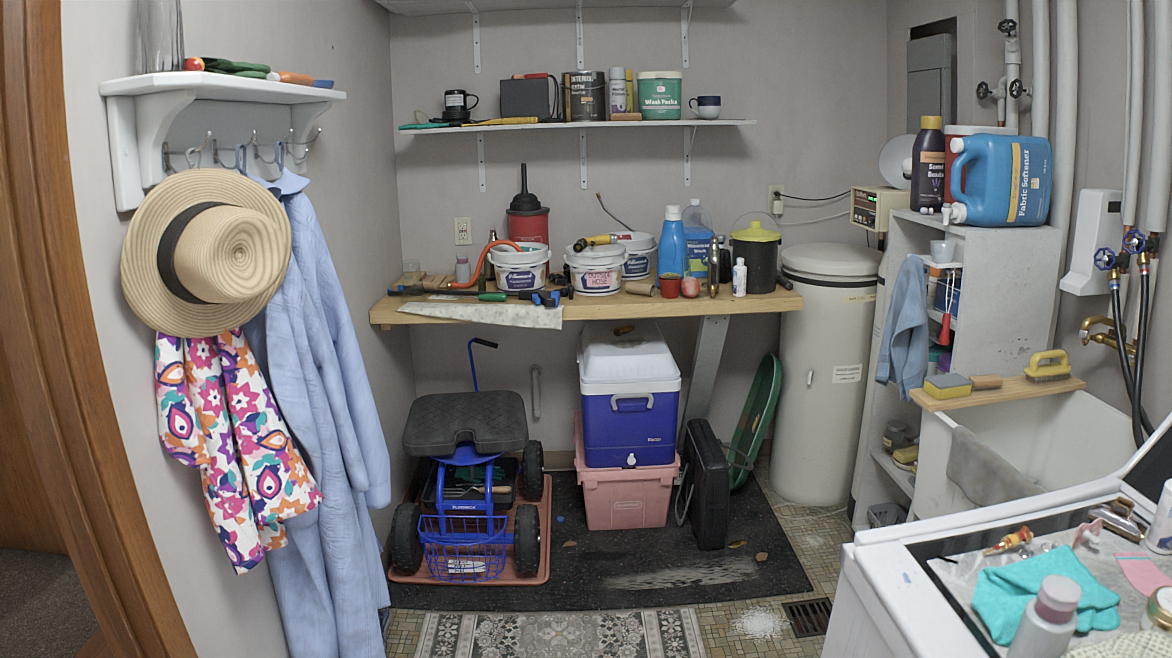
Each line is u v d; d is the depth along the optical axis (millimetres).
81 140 736
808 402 2280
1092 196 1313
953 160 1594
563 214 2527
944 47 1916
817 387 2248
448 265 2571
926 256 1552
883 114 2436
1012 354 1475
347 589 1220
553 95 2430
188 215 877
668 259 2202
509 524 2331
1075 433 1324
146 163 847
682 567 2040
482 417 2152
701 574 1990
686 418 2523
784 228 2538
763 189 2505
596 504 2252
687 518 2334
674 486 2549
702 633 1718
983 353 1473
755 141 2465
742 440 2631
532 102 2252
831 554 2026
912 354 1508
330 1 1718
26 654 1406
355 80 1973
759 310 2070
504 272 2204
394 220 2454
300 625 1214
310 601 1230
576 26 2368
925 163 1704
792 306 2067
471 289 2322
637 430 2160
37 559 1868
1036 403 1433
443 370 2666
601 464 2192
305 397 1112
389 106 2391
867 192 1954
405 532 1953
